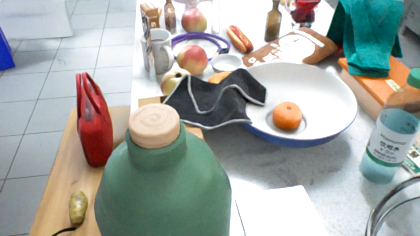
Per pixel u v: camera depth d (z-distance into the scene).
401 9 0.833
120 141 1.121
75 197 0.912
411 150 0.675
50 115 1.916
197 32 1.040
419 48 2.471
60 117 1.902
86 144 0.964
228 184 0.305
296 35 0.963
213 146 0.699
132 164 0.262
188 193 0.257
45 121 1.877
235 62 0.921
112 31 2.697
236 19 1.155
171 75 0.770
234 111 0.645
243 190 0.615
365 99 0.766
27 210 1.442
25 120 1.884
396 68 0.797
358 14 0.825
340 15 0.919
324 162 0.665
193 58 0.844
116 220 0.262
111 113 1.230
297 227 0.544
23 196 1.496
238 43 0.978
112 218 0.264
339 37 0.967
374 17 0.817
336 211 0.580
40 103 1.999
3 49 2.191
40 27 2.541
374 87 0.740
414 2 2.341
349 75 0.808
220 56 0.923
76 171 1.024
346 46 0.868
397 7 0.833
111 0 3.178
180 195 0.254
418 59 2.355
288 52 0.919
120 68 2.284
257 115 0.742
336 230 0.553
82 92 1.070
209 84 0.768
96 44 2.538
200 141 0.298
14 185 1.542
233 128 0.741
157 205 0.250
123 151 0.279
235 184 0.625
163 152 0.244
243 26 1.117
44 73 2.242
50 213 0.913
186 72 0.784
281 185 0.623
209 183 0.270
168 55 0.838
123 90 2.094
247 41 0.973
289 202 0.581
